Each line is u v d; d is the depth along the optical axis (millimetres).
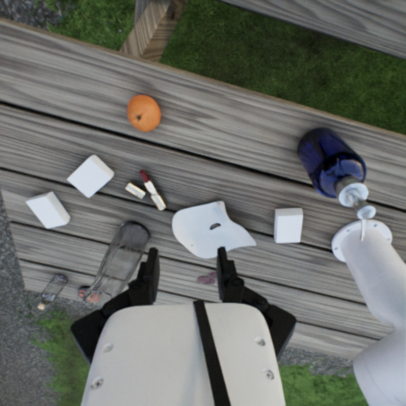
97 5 999
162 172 548
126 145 520
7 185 596
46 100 481
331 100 1124
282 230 577
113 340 143
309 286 709
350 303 735
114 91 464
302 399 2766
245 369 129
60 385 3040
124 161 540
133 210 609
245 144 500
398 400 386
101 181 541
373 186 529
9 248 1798
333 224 589
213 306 167
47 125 509
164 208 575
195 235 619
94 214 625
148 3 659
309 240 620
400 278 455
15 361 2776
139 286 193
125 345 140
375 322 774
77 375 2854
